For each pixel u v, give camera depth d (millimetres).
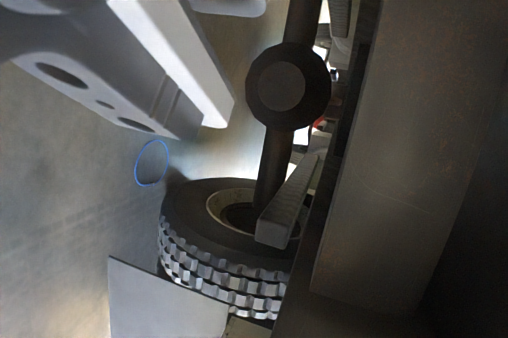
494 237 357
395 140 395
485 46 335
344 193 432
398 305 444
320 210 856
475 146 365
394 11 359
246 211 1717
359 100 427
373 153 407
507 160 367
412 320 444
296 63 1116
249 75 1262
